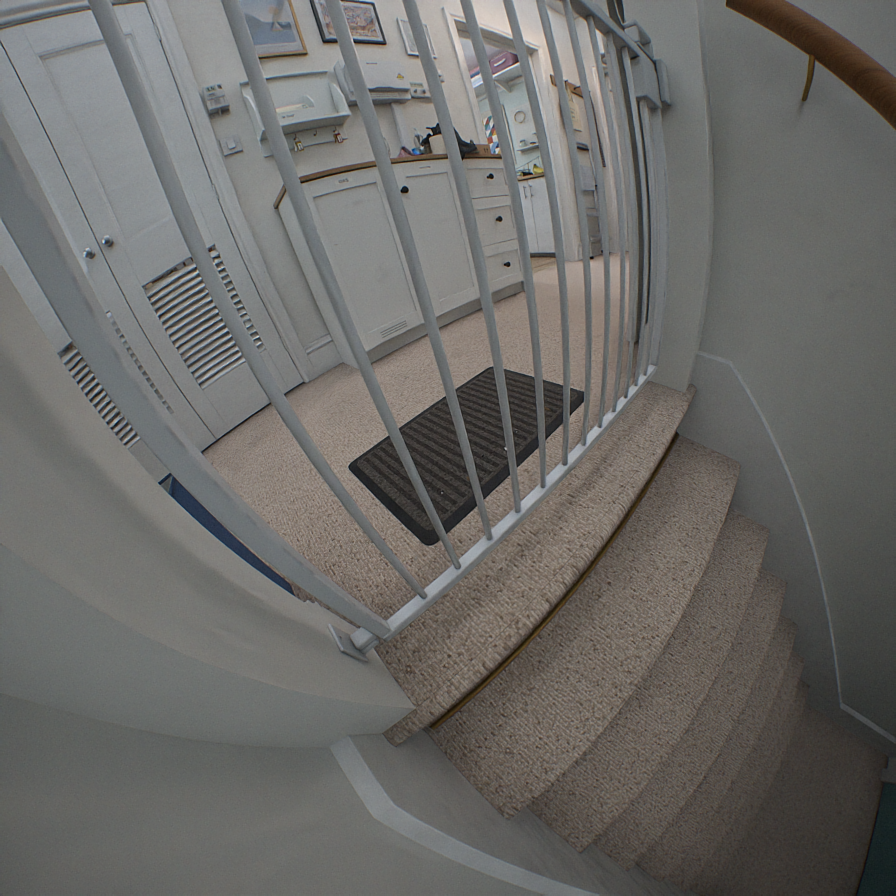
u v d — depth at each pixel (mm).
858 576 392
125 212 515
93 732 53
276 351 1229
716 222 410
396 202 158
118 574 84
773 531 644
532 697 451
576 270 1982
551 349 1016
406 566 523
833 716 460
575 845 282
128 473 133
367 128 120
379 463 749
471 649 390
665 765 438
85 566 66
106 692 65
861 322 244
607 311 396
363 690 258
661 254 481
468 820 229
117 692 69
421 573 506
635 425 641
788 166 205
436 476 666
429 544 546
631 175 301
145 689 82
